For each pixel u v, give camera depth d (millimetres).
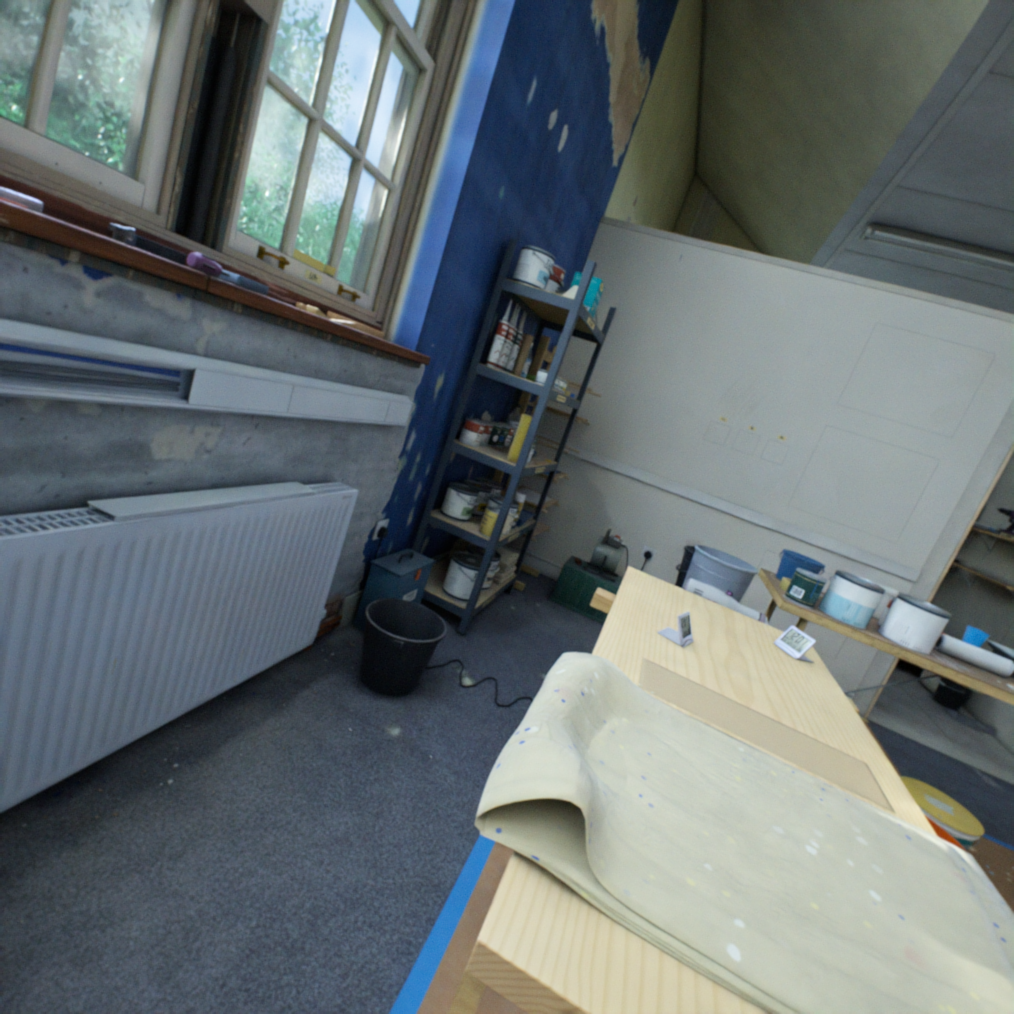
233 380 1254
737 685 1197
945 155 3142
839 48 3058
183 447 1262
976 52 2370
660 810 701
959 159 3131
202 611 1362
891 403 3202
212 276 1122
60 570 993
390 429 2087
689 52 4062
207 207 1290
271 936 1129
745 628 1642
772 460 3422
